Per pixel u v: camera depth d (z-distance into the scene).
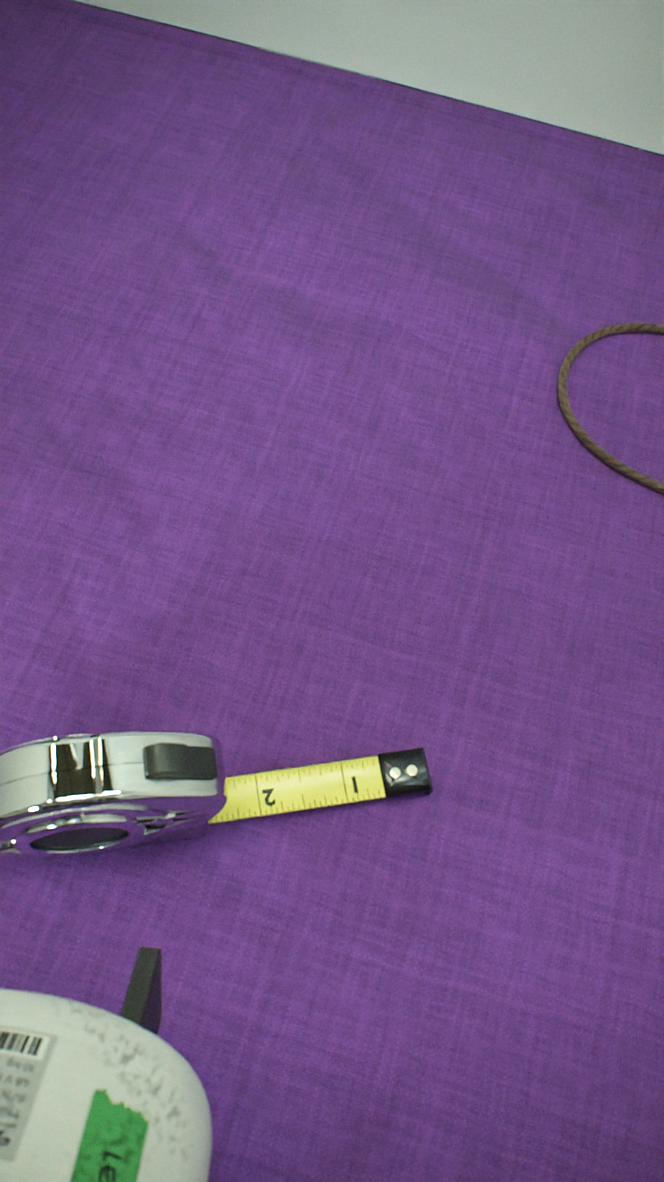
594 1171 0.248
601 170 0.424
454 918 0.275
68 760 0.232
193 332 0.364
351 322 0.372
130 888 0.271
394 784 0.284
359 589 0.320
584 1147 0.251
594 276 0.394
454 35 0.412
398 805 0.288
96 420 0.342
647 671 0.315
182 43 0.441
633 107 0.416
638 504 0.344
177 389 0.351
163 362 0.356
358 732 0.298
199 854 0.277
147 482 0.332
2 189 0.390
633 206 0.415
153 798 0.234
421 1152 0.247
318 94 0.432
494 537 0.333
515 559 0.330
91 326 0.361
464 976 0.268
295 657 0.307
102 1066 0.153
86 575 0.314
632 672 0.314
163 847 0.277
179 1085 0.161
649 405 0.365
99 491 0.329
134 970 0.188
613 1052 0.262
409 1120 0.251
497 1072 0.257
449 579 0.324
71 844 0.257
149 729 0.293
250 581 0.318
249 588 0.317
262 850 0.279
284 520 0.330
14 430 0.338
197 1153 0.156
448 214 0.403
